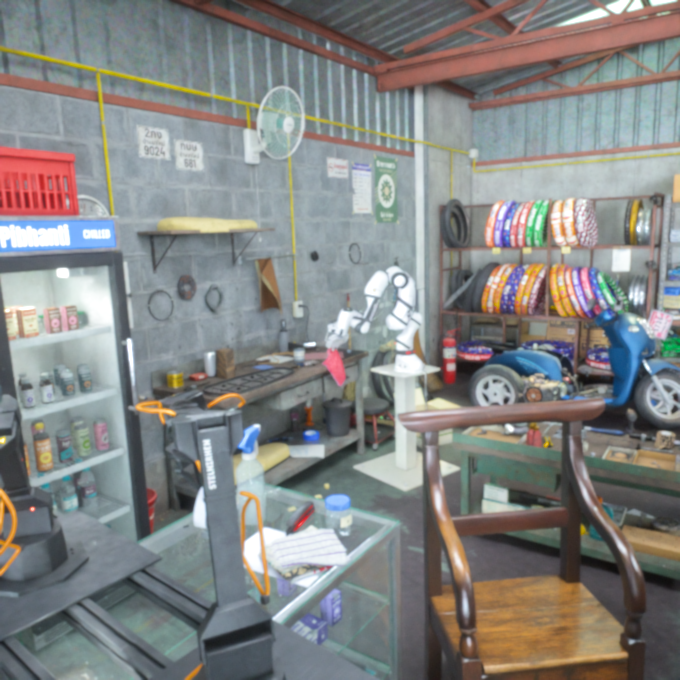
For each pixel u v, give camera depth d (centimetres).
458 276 673.8
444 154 657.9
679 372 499.2
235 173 397.3
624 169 627.9
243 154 401.9
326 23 456.0
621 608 261.8
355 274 527.9
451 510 358.0
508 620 193.2
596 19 422.7
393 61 550.6
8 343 220.6
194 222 334.3
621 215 637.1
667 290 549.3
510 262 714.1
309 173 462.8
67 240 236.8
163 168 348.8
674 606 261.9
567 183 662.2
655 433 475.7
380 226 556.9
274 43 426.5
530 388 495.7
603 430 321.7
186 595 116.2
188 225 331.6
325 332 497.2
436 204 651.4
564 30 435.6
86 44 309.4
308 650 98.6
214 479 80.9
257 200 416.9
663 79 594.7
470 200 727.8
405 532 333.9
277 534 146.3
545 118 670.7
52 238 231.7
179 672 94.6
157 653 100.0
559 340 655.0
